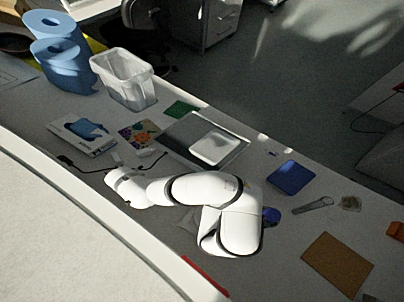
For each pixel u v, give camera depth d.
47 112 1.172
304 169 1.013
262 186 1.019
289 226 0.939
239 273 0.850
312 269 0.871
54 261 0.622
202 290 0.605
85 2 1.580
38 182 0.722
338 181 1.050
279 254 0.887
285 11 3.250
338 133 2.271
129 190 0.593
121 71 1.345
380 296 0.856
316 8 3.280
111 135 1.121
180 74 2.598
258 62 2.752
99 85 1.282
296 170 1.010
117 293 0.593
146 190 0.551
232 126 1.182
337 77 2.666
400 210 0.999
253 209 0.481
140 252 0.639
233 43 2.906
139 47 1.911
